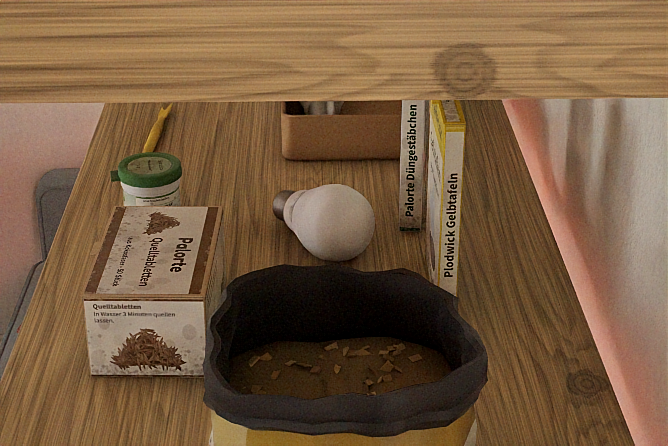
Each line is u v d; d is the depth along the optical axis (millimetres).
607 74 450
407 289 723
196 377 837
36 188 3126
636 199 844
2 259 3213
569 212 1059
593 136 968
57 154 3087
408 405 609
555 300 927
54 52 442
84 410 805
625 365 878
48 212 2989
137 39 441
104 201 1076
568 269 1065
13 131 3058
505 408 806
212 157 1157
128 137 1199
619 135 888
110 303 812
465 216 1050
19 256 3210
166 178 977
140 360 831
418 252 994
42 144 3074
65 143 3074
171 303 812
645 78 451
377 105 1261
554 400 814
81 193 1090
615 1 439
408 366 707
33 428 788
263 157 1157
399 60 446
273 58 445
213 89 450
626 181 869
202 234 885
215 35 441
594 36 444
